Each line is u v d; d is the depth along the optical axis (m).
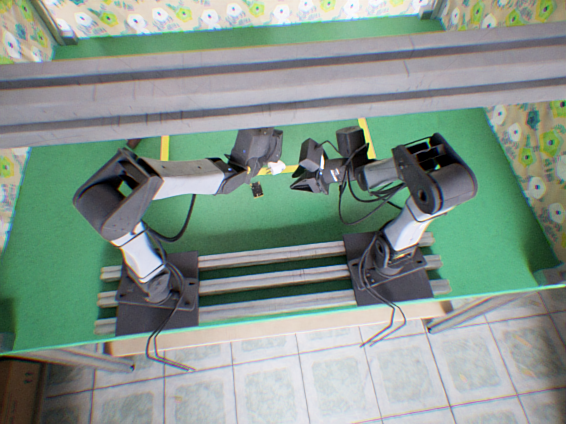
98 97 0.232
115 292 0.904
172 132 0.265
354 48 0.254
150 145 1.150
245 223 1.026
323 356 1.668
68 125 0.253
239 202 1.057
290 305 0.891
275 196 1.067
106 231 0.552
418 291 0.903
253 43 1.371
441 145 0.616
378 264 0.896
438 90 0.270
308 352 1.676
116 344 1.468
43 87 0.248
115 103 0.234
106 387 1.607
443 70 0.245
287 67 0.256
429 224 1.027
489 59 0.250
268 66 0.254
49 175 1.096
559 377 1.637
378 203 1.058
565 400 1.595
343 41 0.258
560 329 1.731
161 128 0.260
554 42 0.266
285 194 1.070
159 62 0.247
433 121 1.201
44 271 0.959
